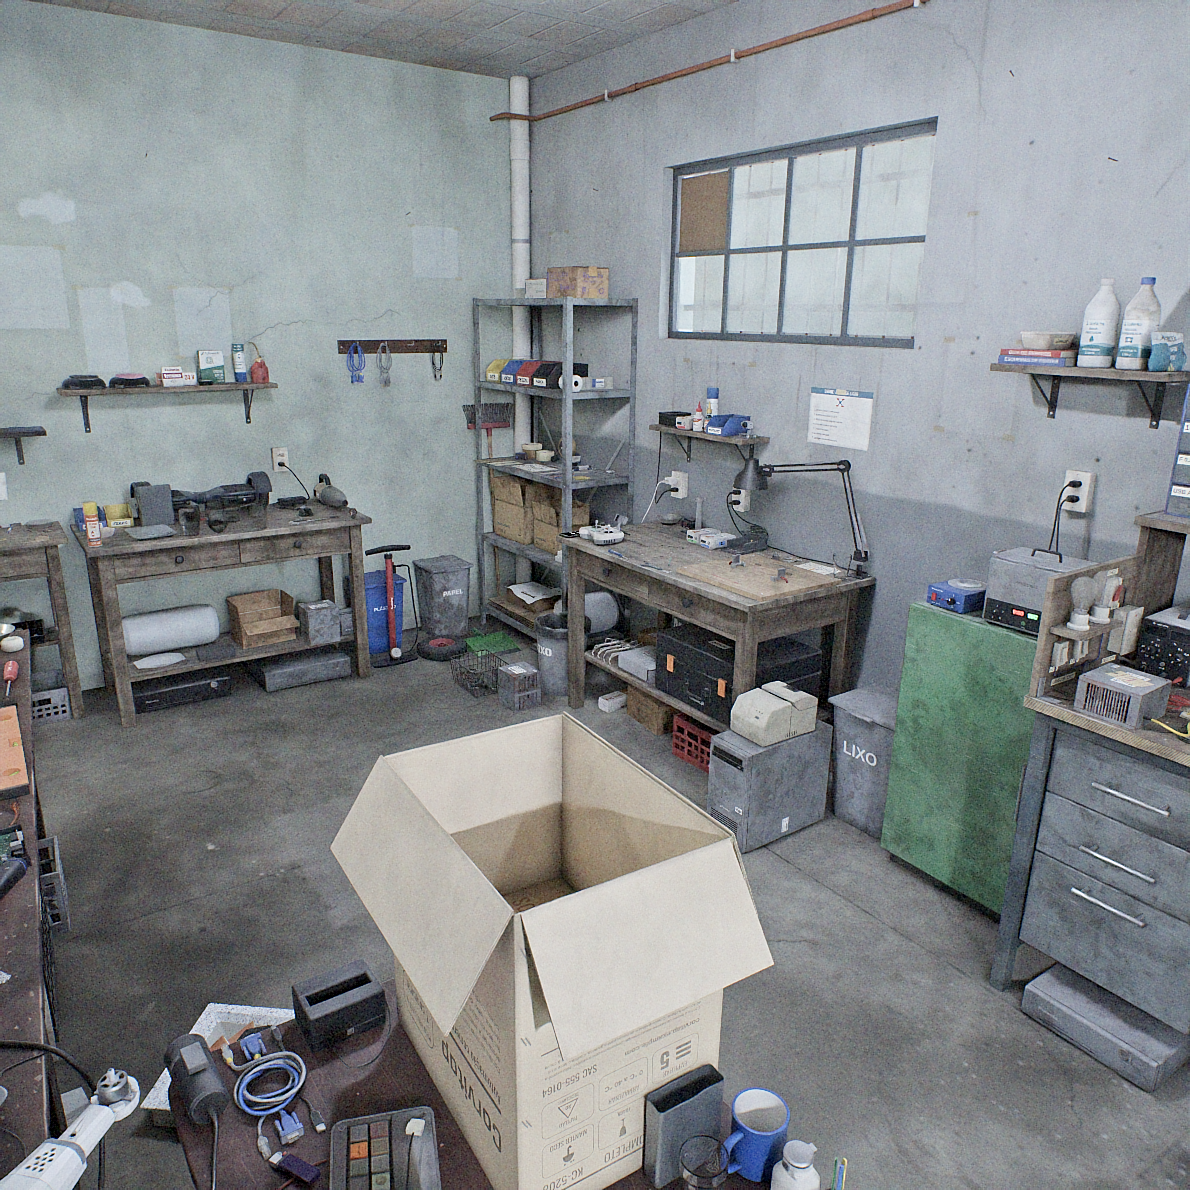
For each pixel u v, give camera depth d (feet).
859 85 10.244
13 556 12.149
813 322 17.541
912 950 8.493
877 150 15.774
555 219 15.561
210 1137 4.387
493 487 16.491
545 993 3.389
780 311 12.002
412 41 13.379
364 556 16.200
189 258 13.450
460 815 5.009
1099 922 7.179
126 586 14.079
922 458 10.351
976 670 8.496
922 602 9.044
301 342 14.669
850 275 11.006
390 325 15.430
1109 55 8.073
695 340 13.156
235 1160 4.269
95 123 12.376
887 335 16.214
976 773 8.668
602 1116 4.014
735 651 10.454
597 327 15.057
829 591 10.681
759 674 10.859
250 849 9.972
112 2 11.707
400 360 15.682
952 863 9.057
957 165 9.437
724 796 10.016
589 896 3.606
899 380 10.438
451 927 3.674
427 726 13.021
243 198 13.660
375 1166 4.143
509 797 5.156
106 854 9.832
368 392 15.502
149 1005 7.689
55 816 10.556
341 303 14.875
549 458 16.292
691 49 12.300
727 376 12.734
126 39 12.334
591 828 5.094
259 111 13.486
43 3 11.725
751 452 12.570
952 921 8.910
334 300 14.799
